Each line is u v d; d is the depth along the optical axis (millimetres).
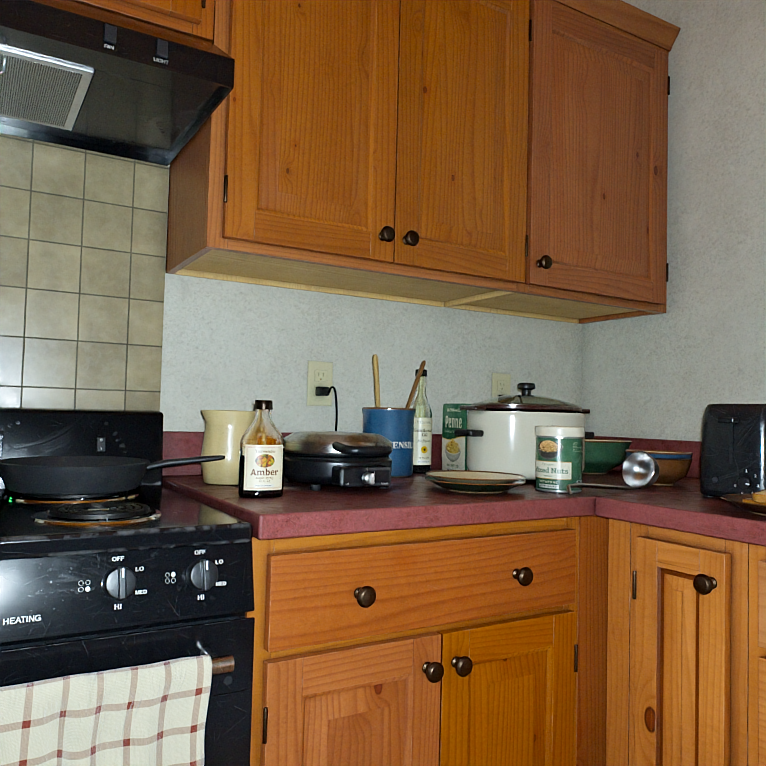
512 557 1290
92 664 888
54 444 1406
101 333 1513
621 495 1406
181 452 1583
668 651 1245
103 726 834
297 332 1757
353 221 1465
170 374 1594
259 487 1208
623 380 2117
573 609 1392
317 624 1087
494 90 1661
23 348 1435
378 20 1499
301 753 1070
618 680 1354
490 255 1642
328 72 1436
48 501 1175
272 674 1047
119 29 1103
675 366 1963
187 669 886
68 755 808
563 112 1775
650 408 2029
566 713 1350
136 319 1550
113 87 1242
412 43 1543
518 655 1301
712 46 1907
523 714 1296
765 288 1750
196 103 1298
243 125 1339
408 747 1168
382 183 1495
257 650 1057
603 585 1437
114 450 1463
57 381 1466
